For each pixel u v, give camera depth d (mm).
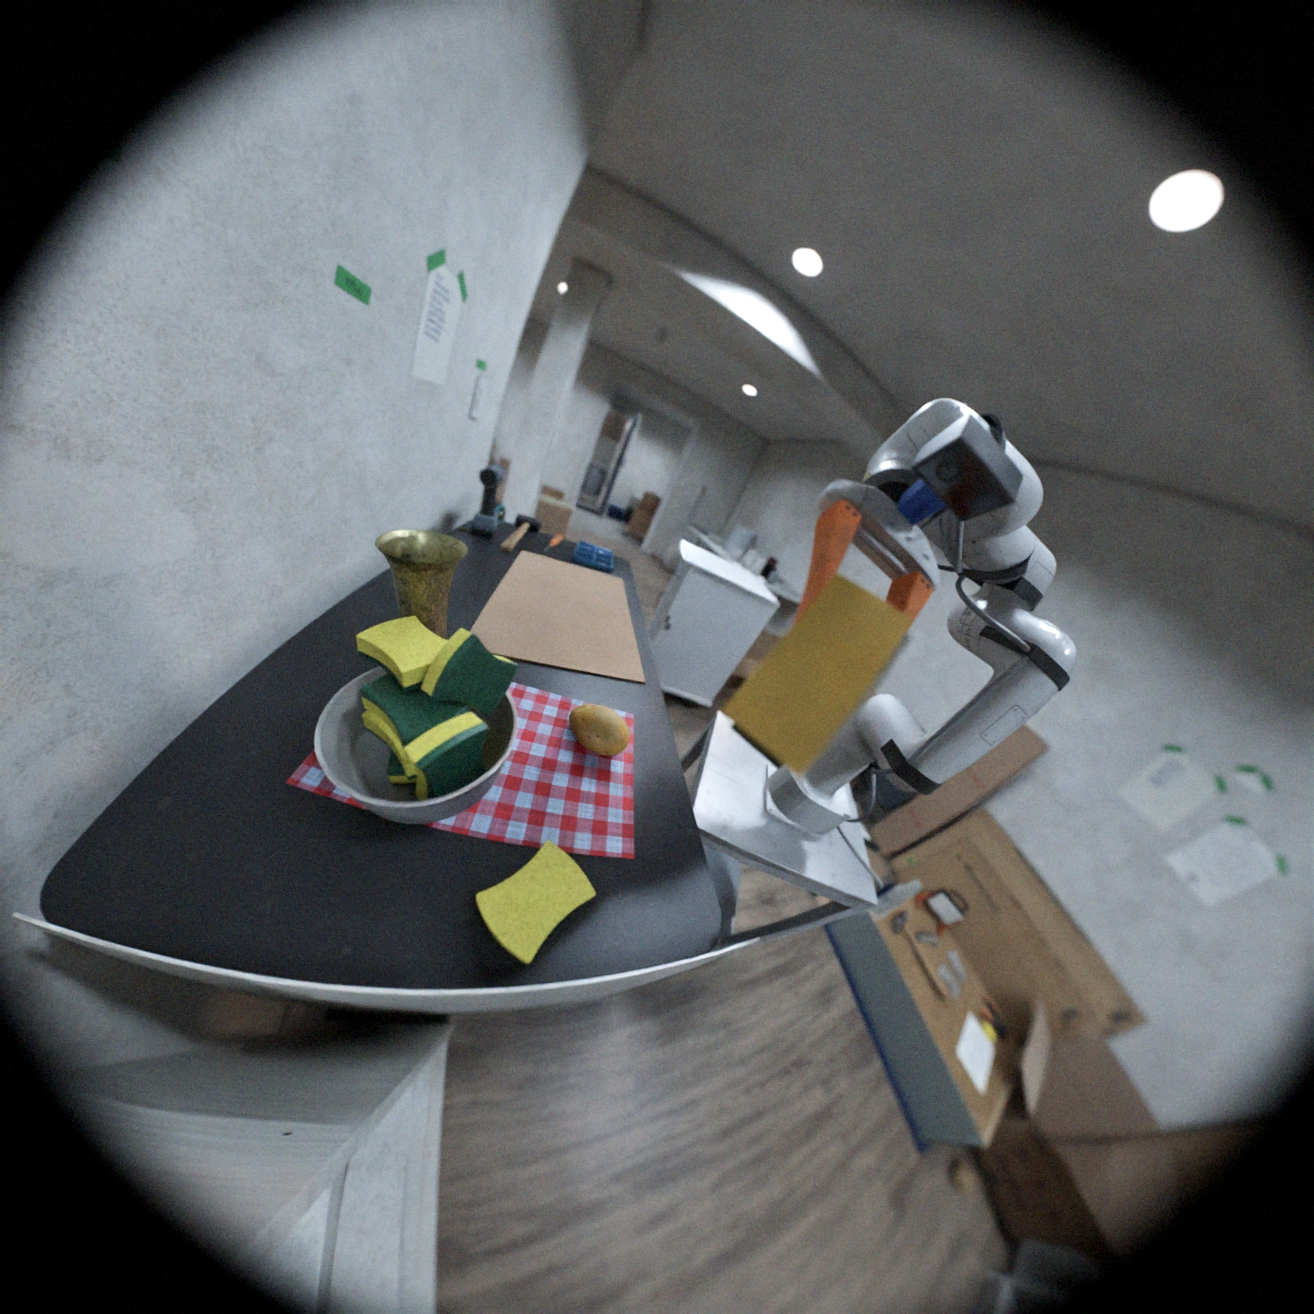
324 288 155
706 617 1428
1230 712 376
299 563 291
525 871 219
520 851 252
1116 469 700
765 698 140
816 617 147
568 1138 303
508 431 3025
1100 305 318
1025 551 230
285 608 284
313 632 304
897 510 213
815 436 2723
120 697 98
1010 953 740
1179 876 398
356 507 375
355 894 157
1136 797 589
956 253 466
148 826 90
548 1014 496
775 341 1190
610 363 2795
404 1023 361
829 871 421
